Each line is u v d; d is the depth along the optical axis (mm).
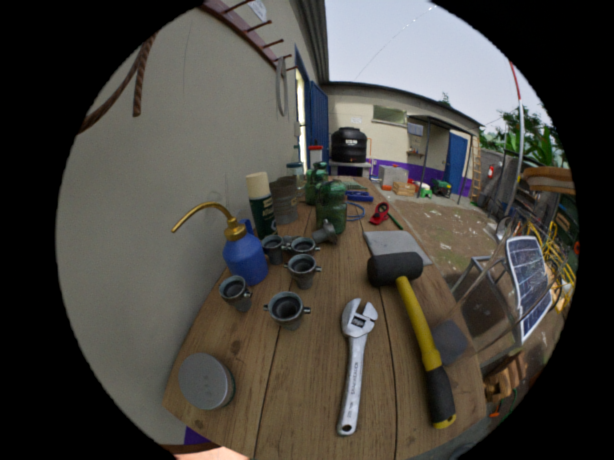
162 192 161
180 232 211
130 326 78
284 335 196
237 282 225
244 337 187
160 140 127
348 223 466
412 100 2590
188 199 224
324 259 336
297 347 181
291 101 788
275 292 263
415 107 2697
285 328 200
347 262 325
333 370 152
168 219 181
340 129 2895
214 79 176
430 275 274
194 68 107
